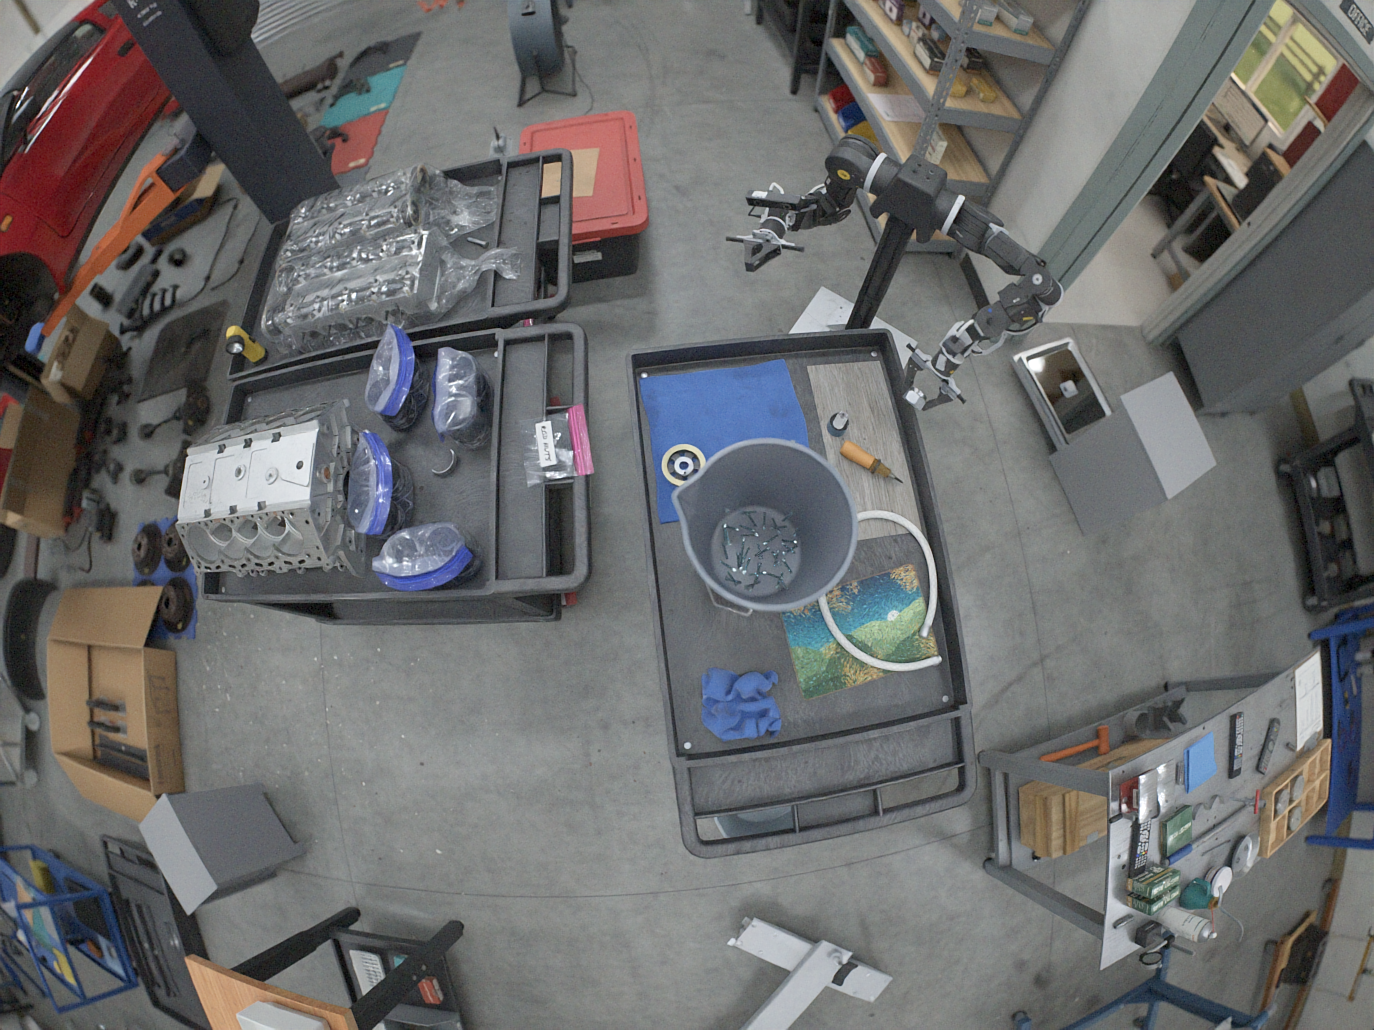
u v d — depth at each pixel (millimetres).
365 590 1269
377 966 1467
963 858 1729
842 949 1491
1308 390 2039
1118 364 2262
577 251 2153
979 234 1014
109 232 1246
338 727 1905
